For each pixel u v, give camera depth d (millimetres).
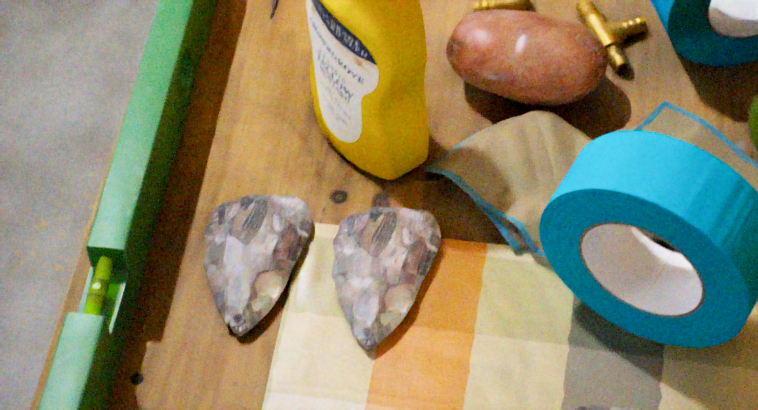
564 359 1030
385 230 1078
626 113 1147
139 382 1028
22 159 2097
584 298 1041
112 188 1043
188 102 1152
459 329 1045
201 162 1128
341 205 1105
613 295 1022
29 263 2004
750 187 956
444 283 1066
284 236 1076
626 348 1035
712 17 1145
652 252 1041
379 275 1053
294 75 1172
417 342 1040
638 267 1034
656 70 1169
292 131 1142
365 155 1101
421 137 1093
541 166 1097
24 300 1973
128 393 1024
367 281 1051
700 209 936
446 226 1094
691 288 1013
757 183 1101
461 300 1058
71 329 983
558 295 1058
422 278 1060
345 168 1123
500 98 1156
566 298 1057
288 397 1019
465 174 1094
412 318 1051
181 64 1151
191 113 1153
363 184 1115
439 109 1152
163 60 1105
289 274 1066
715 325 989
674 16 1109
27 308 1967
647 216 946
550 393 1016
